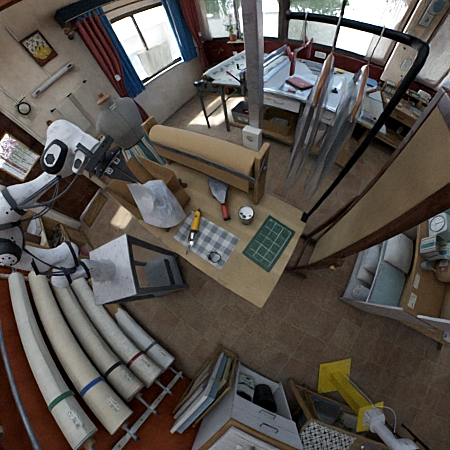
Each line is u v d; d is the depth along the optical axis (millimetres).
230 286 778
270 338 1300
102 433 351
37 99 912
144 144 1118
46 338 627
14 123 856
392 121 1570
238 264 813
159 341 1433
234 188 980
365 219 501
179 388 1024
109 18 940
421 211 196
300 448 367
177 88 2594
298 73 1455
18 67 588
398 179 325
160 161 1348
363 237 463
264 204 910
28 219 348
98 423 389
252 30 279
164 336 1450
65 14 561
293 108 1393
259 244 830
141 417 560
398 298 807
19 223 300
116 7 809
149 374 858
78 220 2273
